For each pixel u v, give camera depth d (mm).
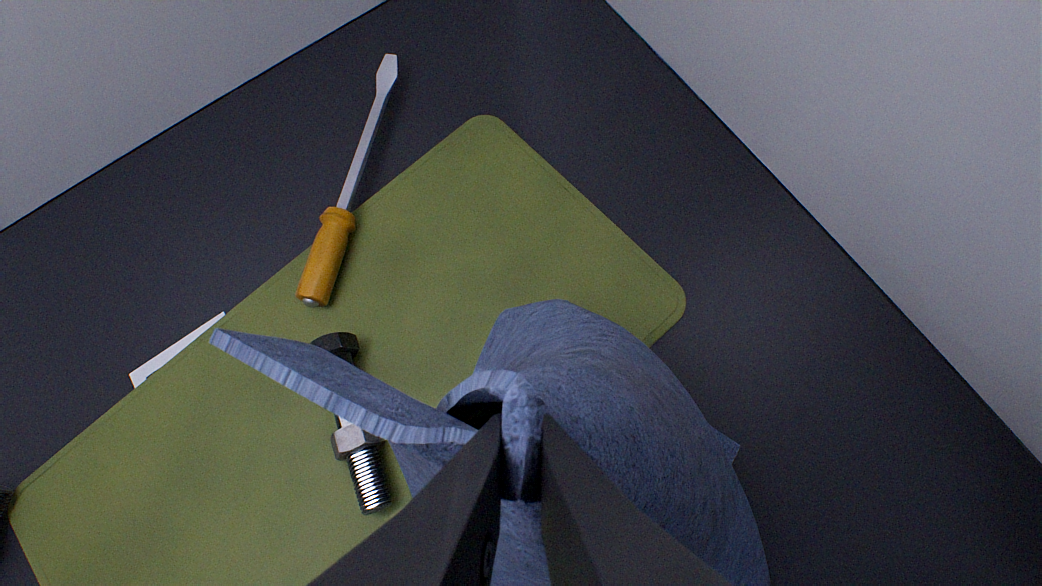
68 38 414
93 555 399
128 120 488
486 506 99
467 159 472
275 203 479
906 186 334
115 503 409
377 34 526
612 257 433
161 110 498
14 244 493
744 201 439
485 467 100
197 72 490
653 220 441
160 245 477
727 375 400
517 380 114
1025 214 277
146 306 460
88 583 393
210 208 484
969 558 350
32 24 394
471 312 429
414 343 426
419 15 528
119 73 454
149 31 443
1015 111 253
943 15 258
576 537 84
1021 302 308
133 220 488
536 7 518
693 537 224
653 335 411
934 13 261
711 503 237
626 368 216
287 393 423
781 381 395
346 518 391
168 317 455
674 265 428
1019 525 352
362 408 125
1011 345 331
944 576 348
